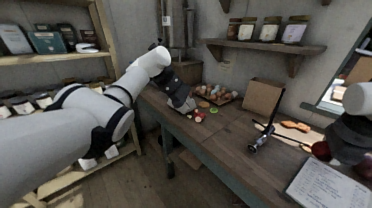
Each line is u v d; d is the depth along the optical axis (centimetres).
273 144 54.9
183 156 99.2
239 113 74.8
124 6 111.6
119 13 111.4
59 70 102.2
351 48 49.8
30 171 12.9
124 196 117.6
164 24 88.9
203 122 67.1
